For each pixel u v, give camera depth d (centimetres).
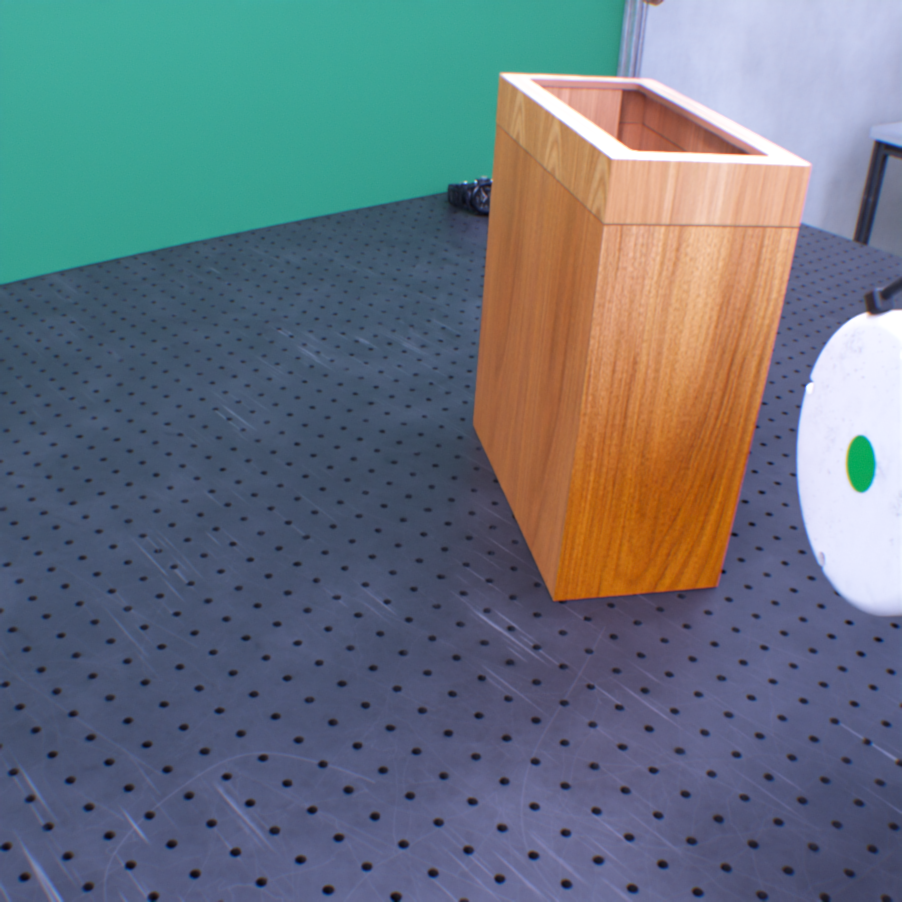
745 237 63.1
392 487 87.8
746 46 208.8
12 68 112.3
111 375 103.4
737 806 59.4
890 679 69.5
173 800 57.7
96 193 126.1
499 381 87.1
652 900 53.5
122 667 66.9
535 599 75.6
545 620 73.6
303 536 81.0
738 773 61.6
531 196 75.1
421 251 139.1
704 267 63.7
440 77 153.3
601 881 54.5
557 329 71.0
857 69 240.8
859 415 52.2
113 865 53.5
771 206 62.3
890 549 49.5
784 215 62.8
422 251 139.2
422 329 116.5
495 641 71.4
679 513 73.4
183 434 93.8
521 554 80.4
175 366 105.5
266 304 120.7
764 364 68.2
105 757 60.1
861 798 60.0
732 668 70.0
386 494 86.8
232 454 91.0
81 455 89.6
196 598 73.6
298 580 76.1
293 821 57.0
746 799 60.3
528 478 80.1
